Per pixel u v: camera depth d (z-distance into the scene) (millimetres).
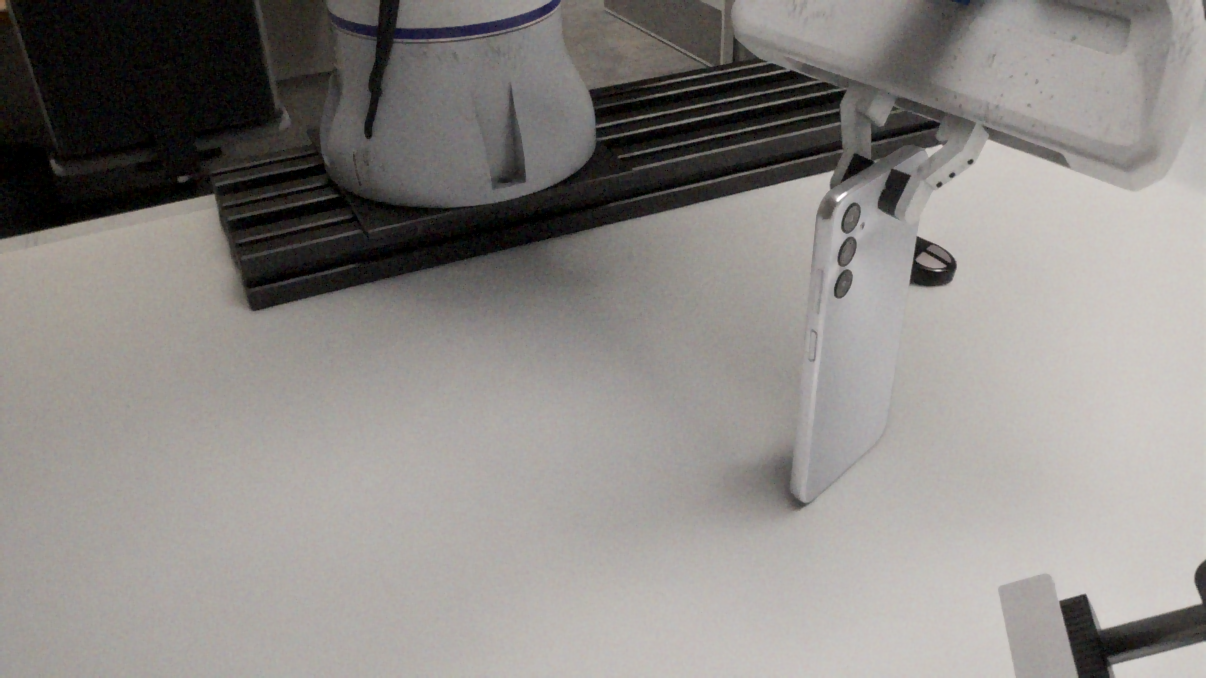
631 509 510
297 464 544
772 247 724
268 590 471
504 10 644
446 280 698
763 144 781
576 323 650
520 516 508
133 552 493
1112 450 537
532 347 629
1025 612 263
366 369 614
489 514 509
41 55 1802
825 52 450
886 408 536
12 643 447
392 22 626
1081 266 693
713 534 494
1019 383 587
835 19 449
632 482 526
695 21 3598
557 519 505
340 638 447
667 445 550
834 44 448
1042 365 601
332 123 698
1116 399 572
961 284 678
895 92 434
